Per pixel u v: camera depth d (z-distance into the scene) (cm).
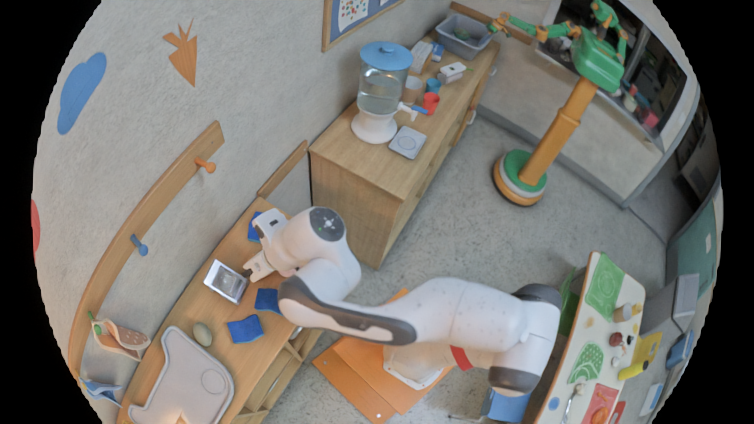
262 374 87.2
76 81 28.2
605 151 221.4
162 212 73.3
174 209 77.8
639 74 251.1
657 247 231.0
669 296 144.3
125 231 59.5
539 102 230.2
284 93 100.5
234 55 69.9
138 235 64.8
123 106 45.9
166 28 45.2
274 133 108.2
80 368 41.4
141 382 74.9
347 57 124.5
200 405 75.9
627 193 231.8
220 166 89.5
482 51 192.4
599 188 249.1
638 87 264.8
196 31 53.7
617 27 125.0
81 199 43.0
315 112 127.0
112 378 63.1
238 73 75.4
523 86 228.3
